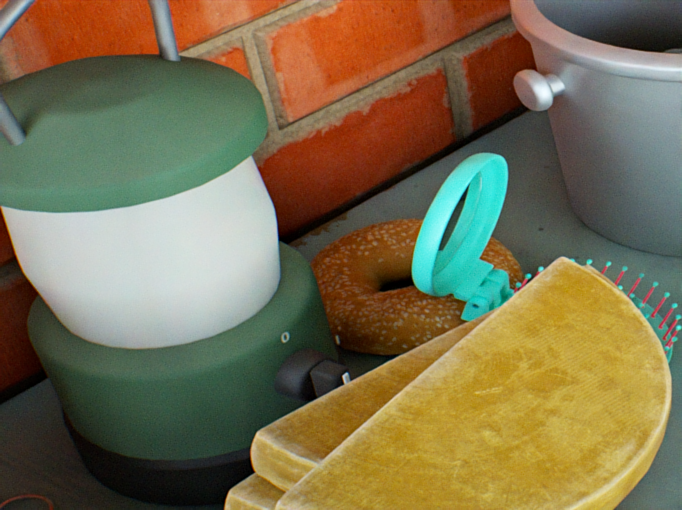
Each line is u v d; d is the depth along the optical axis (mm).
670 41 715
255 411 511
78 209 432
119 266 459
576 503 410
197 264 469
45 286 474
